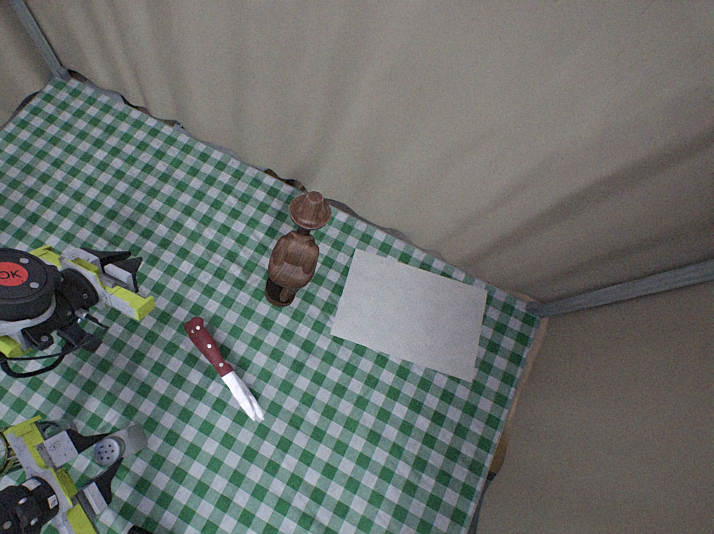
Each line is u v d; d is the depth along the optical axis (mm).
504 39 271
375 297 533
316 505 451
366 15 305
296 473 461
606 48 250
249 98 460
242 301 526
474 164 388
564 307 480
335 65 368
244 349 506
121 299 328
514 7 252
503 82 298
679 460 294
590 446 369
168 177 585
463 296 536
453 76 314
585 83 271
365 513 450
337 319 521
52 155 592
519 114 320
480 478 464
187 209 568
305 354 506
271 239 557
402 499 455
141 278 533
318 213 306
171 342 507
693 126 257
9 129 605
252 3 345
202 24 402
